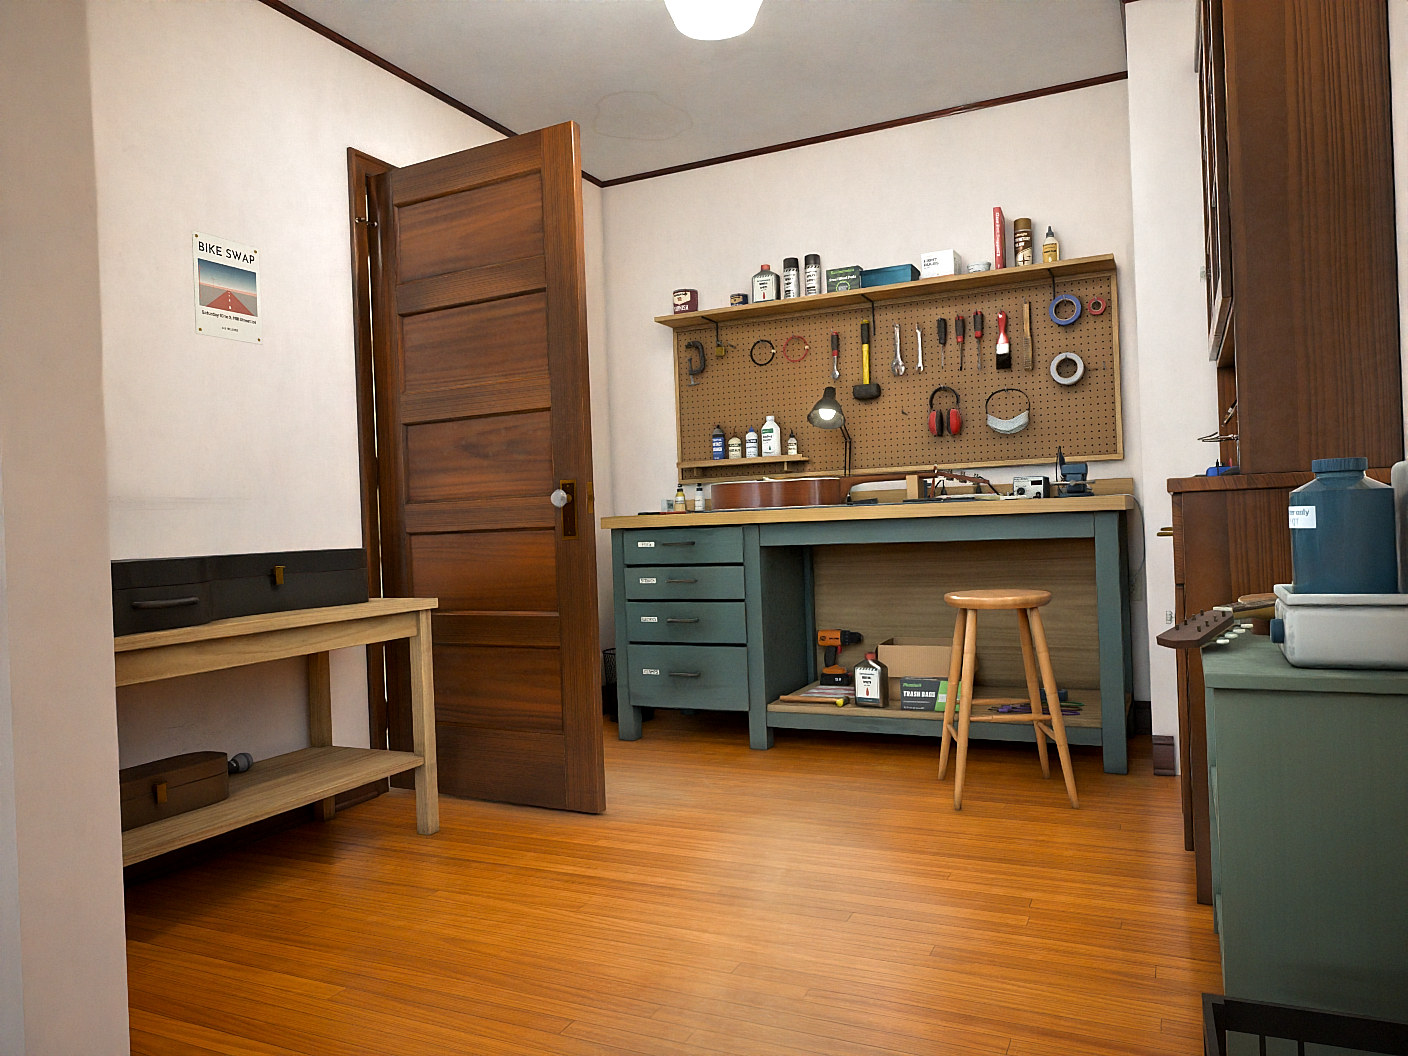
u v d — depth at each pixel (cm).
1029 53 351.3
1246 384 205.1
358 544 321.8
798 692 391.3
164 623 212.3
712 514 370.6
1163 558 312.8
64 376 126.8
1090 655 373.0
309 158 308.8
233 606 238.8
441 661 319.8
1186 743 213.3
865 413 410.2
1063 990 175.1
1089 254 376.4
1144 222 313.4
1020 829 264.4
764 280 422.6
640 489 461.3
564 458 293.6
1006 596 285.8
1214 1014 112.7
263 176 292.9
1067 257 379.7
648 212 456.8
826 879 233.3
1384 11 193.8
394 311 324.8
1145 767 322.3
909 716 345.2
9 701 119.9
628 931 207.7
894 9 317.2
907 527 343.2
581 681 292.3
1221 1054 112.5
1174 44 308.8
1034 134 384.0
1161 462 312.6
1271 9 201.9
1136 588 371.1
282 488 295.3
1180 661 213.5
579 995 180.2
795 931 204.5
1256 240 203.8
